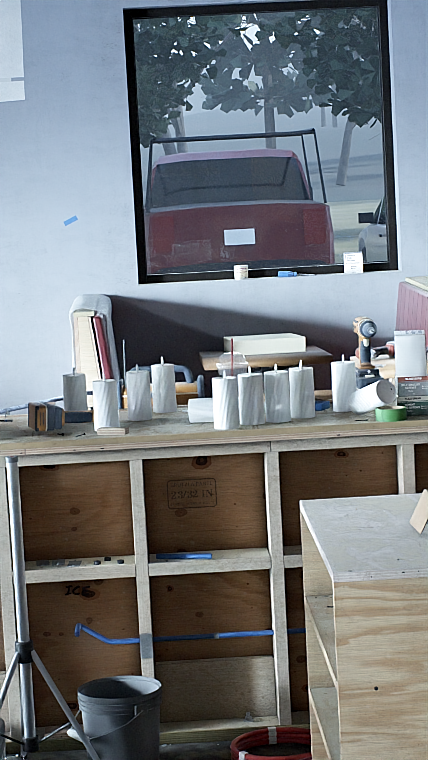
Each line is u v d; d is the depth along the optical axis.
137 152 10.216
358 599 3.612
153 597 5.900
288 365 9.104
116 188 10.098
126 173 10.091
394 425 5.696
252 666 5.898
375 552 3.769
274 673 5.903
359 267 10.229
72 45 10.006
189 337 10.202
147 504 5.867
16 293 10.140
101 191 10.097
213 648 5.926
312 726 4.419
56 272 10.136
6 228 10.100
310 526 4.092
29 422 5.952
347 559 3.717
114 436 5.689
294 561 5.761
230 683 5.901
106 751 5.510
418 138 10.129
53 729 5.837
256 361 9.098
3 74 10.008
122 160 10.083
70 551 5.874
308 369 5.849
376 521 4.082
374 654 3.626
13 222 10.098
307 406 5.856
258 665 5.898
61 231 10.113
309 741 5.729
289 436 5.691
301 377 5.844
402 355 5.770
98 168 10.083
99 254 10.134
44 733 5.861
